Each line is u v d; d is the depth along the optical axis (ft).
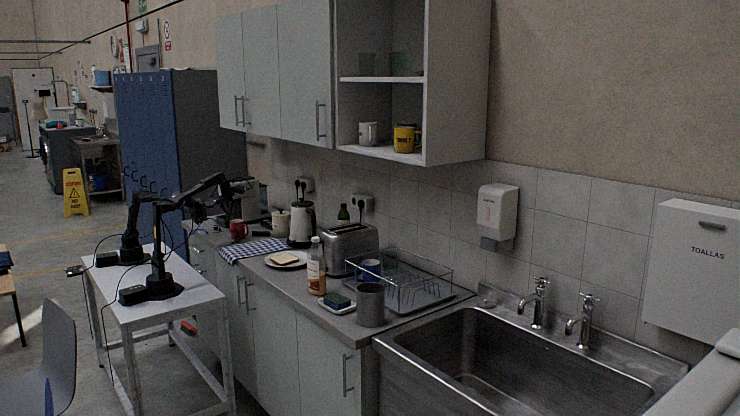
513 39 5.705
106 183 23.774
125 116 14.428
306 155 9.699
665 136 4.561
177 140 10.908
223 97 9.815
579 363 5.227
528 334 5.712
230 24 9.079
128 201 15.797
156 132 12.006
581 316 5.101
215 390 8.794
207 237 9.032
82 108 31.016
